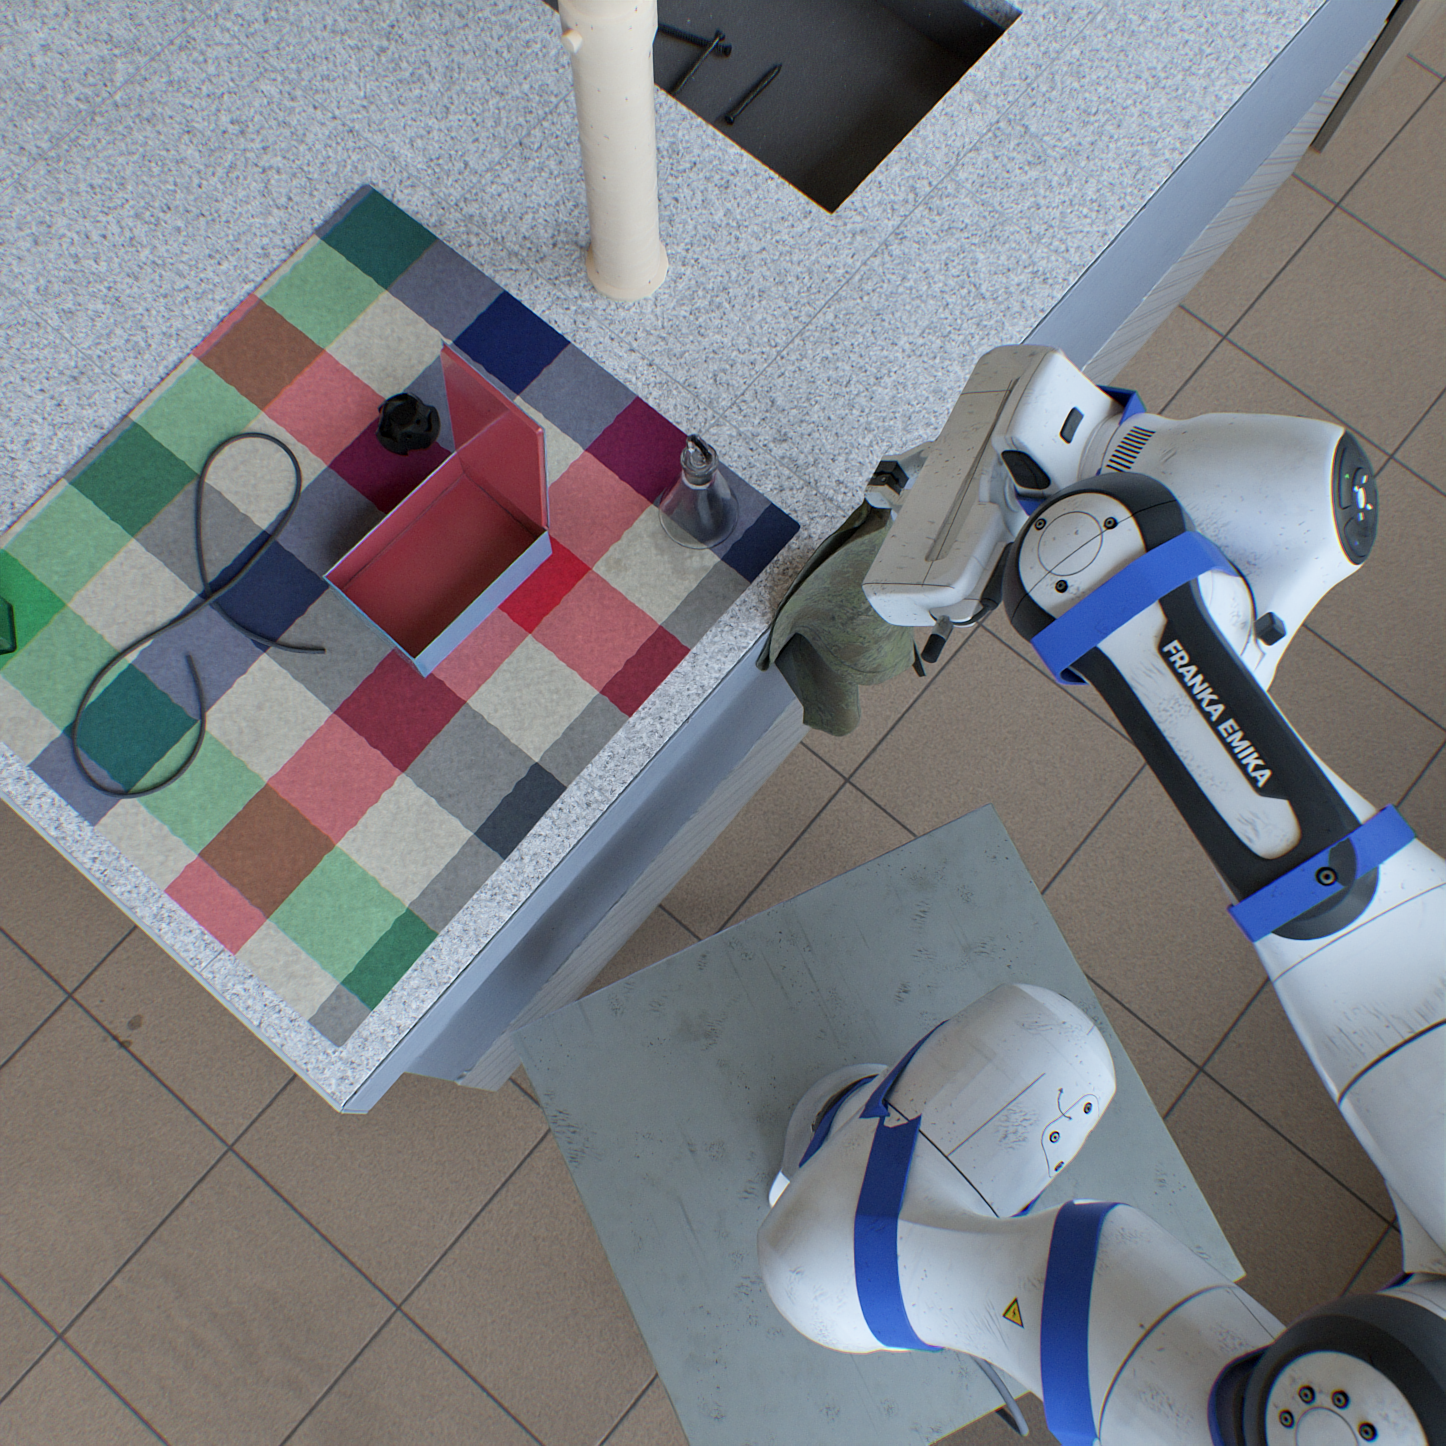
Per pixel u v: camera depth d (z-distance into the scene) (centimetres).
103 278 122.7
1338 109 219.7
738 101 139.1
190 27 129.1
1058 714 205.1
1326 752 203.9
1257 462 76.1
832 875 199.1
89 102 127.0
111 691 113.2
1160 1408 68.4
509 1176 189.0
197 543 115.9
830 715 129.4
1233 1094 192.1
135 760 111.8
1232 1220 188.1
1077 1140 86.6
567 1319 184.6
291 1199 188.1
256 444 118.6
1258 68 128.6
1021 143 126.5
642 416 119.4
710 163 125.8
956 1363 117.3
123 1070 192.1
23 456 118.6
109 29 129.0
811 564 107.2
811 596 112.7
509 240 123.8
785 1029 123.8
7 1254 186.2
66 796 111.1
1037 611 72.3
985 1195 84.1
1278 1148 190.4
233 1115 190.7
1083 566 70.7
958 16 135.8
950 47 139.8
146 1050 192.7
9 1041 192.9
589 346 121.3
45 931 196.6
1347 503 74.4
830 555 106.7
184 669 113.6
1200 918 197.9
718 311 122.2
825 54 140.5
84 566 115.8
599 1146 121.3
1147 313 197.8
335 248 123.2
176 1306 184.8
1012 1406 115.9
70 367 120.6
